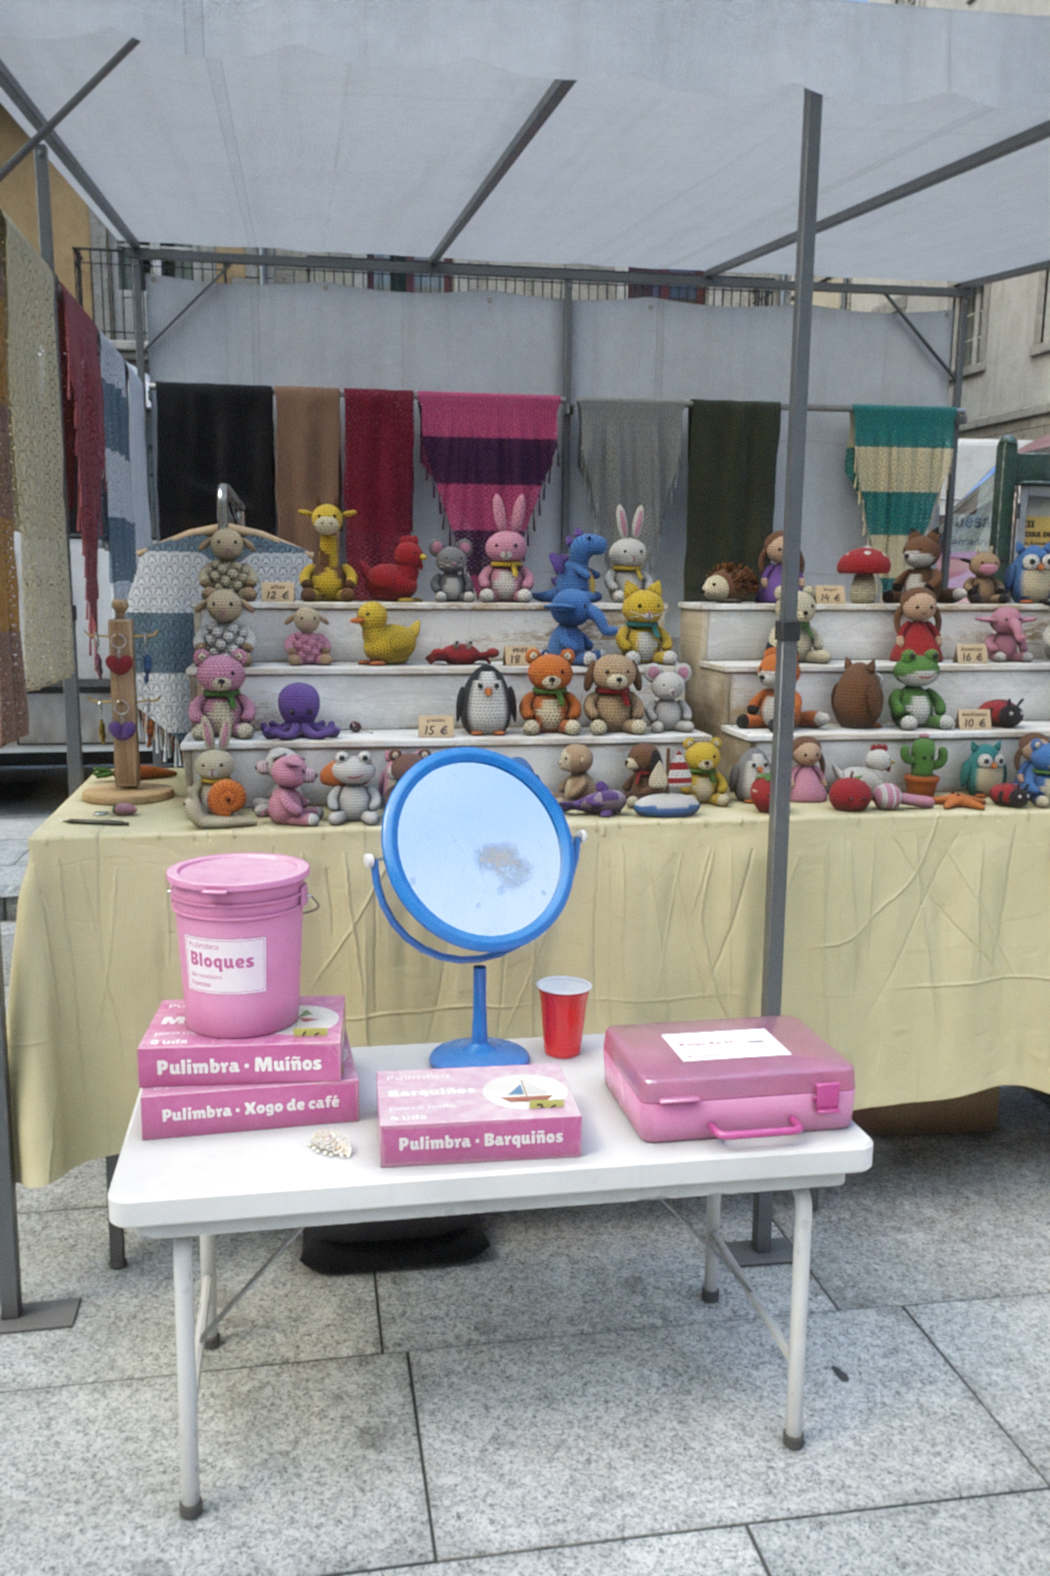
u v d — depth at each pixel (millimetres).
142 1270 2375
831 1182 1830
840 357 4810
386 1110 1753
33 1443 1909
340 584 2794
